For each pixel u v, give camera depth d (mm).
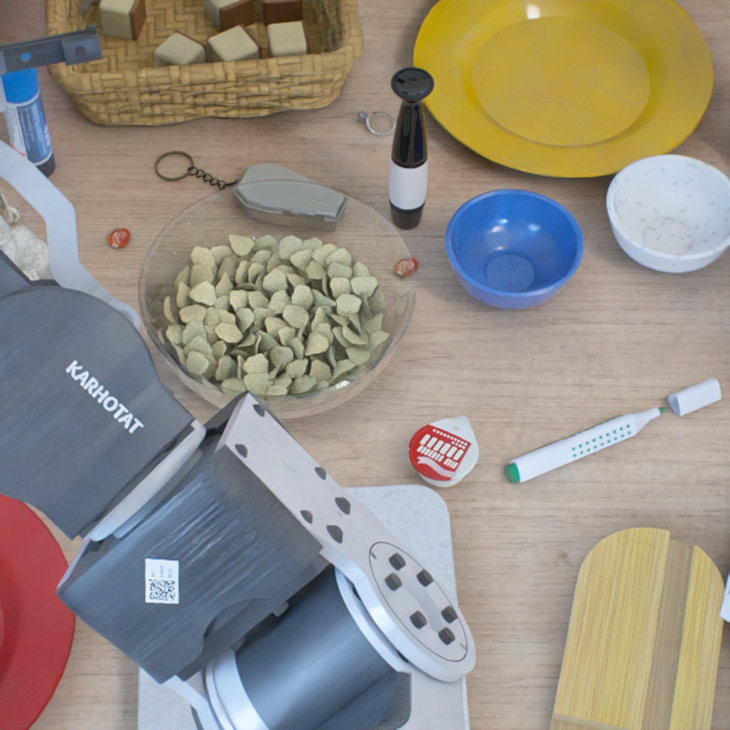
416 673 562
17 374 525
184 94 1122
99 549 583
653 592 947
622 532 968
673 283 1084
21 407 526
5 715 898
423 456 992
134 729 913
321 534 558
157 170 1131
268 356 1028
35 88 1069
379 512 968
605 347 1056
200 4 1212
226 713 580
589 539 980
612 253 1098
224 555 549
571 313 1070
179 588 554
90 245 1098
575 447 1001
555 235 1082
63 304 526
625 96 1168
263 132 1154
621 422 1009
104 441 531
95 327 528
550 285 1038
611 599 944
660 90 1163
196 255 1050
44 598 937
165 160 1139
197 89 1115
